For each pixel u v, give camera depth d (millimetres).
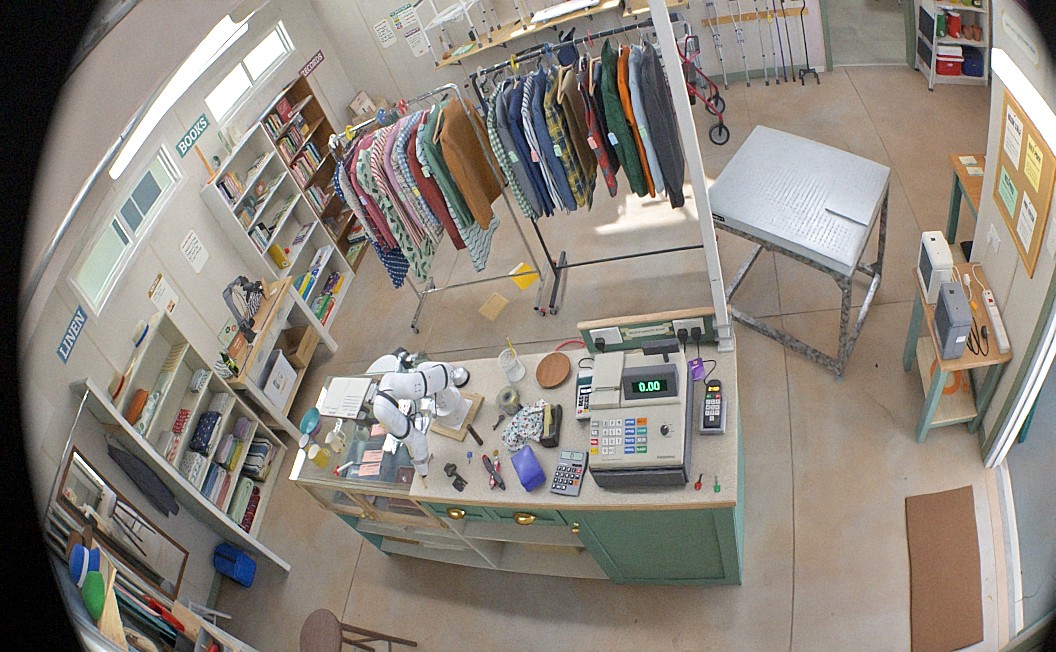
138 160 2822
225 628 3081
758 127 2796
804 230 2225
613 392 1705
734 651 2029
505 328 3803
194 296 3485
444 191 3072
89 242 2384
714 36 4321
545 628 2434
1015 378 1522
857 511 2144
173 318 3258
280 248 4202
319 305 4747
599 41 4728
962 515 1827
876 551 1986
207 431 3232
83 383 1845
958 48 3273
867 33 4530
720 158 4042
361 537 3177
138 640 1410
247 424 3692
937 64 3521
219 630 2425
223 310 3799
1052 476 1587
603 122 2717
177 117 3182
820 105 4015
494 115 2740
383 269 4977
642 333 1968
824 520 2200
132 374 2550
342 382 2613
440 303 4276
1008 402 1598
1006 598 1456
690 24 4390
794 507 2308
